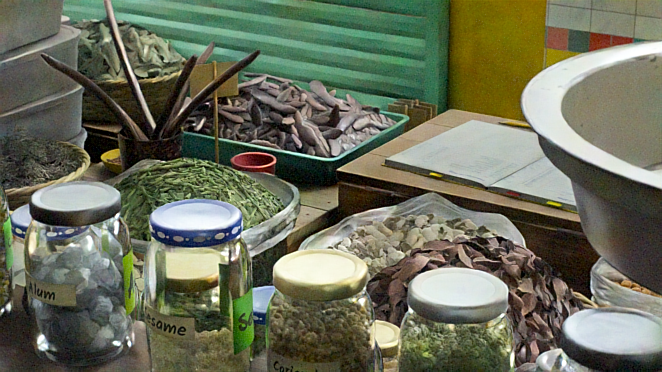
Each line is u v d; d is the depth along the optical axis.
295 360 0.905
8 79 2.406
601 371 0.783
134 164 2.318
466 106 4.959
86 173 2.457
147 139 2.373
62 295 1.016
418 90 4.995
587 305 1.694
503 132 2.385
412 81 5.005
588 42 4.552
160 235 0.940
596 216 0.739
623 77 0.876
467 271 0.892
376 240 2.005
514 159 2.252
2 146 2.122
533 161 2.257
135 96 2.386
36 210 1.010
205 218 0.956
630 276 0.730
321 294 0.892
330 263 0.925
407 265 1.502
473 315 0.842
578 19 4.547
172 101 2.224
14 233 1.226
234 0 5.324
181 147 2.344
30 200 1.024
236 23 5.351
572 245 2.045
